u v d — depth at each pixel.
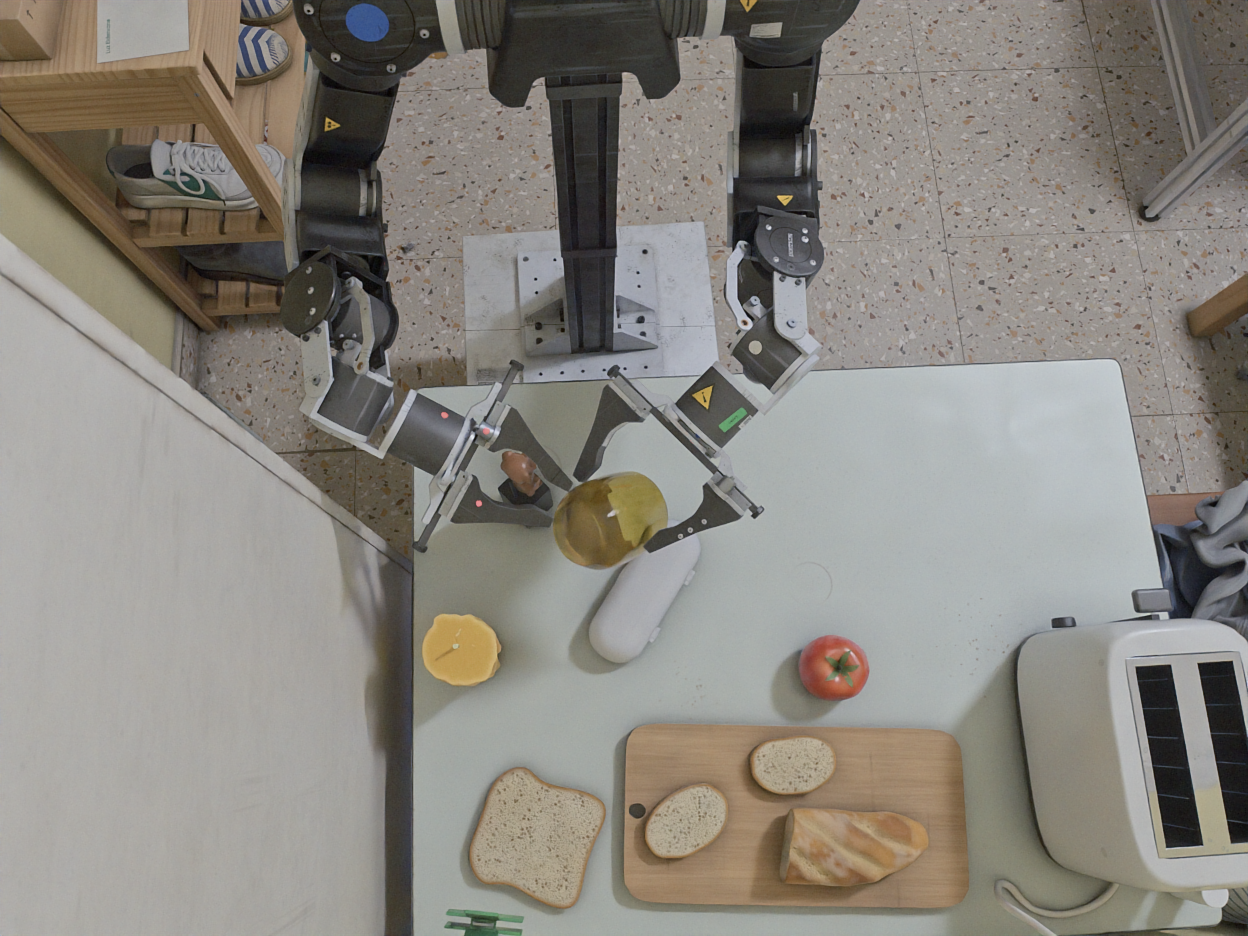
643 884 0.916
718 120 1.999
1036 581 1.008
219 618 0.576
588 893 0.929
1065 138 1.990
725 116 2.001
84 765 0.416
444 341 1.870
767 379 0.779
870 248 1.923
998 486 1.035
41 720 0.386
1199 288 1.902
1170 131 1.995
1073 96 2.017
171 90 1.168
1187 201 1.952
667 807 0.921
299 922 0.694
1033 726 0.930
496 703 0.975
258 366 1.856
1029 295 1.897
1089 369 1.070
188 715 0.526
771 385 0.780
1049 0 2.080
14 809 0.364
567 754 0.963
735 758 0.946
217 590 0.575
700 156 1.976
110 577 0.448
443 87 2.019
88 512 0.431
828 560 1.014
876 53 2.043
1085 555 1.015
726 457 0.798
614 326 1.286
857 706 0.975
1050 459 1.042
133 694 0.464
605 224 1.016
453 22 0.664
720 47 2.046
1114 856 0.799
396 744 1.053
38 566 0.389
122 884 0.443
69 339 0.421
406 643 1.134
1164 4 1.822
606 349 1.342
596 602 1.002
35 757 0.380
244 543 0.624
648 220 1.938
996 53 2.044
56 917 0.388
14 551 0.373
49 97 1.166
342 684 0.845
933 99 2.014
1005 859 0.937
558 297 1.297
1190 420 1.830
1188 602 1.237
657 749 0.949
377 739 0.965
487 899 0.927
